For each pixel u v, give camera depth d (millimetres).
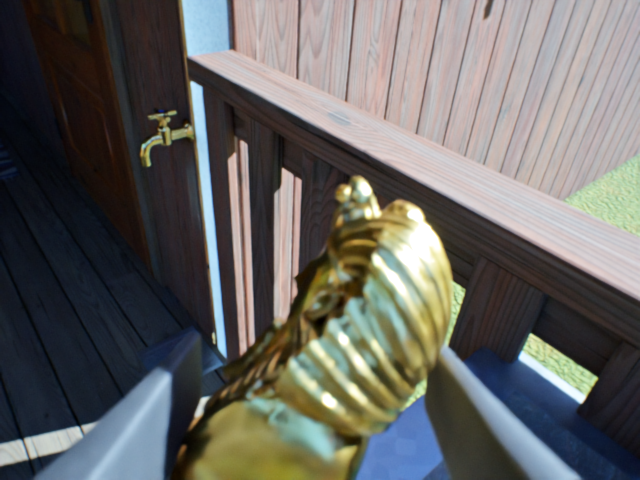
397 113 1185
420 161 499
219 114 748
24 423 1238
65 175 2293
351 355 88
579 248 386
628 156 2818
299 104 614
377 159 500
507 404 417
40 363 1394
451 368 101
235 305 989
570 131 2010
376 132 555
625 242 397
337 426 92
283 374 88
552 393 434
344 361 88
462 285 499
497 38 1309
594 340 403
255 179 730
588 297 367
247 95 655
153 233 1549
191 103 1023
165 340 1490
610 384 383
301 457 90
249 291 1152
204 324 1506
